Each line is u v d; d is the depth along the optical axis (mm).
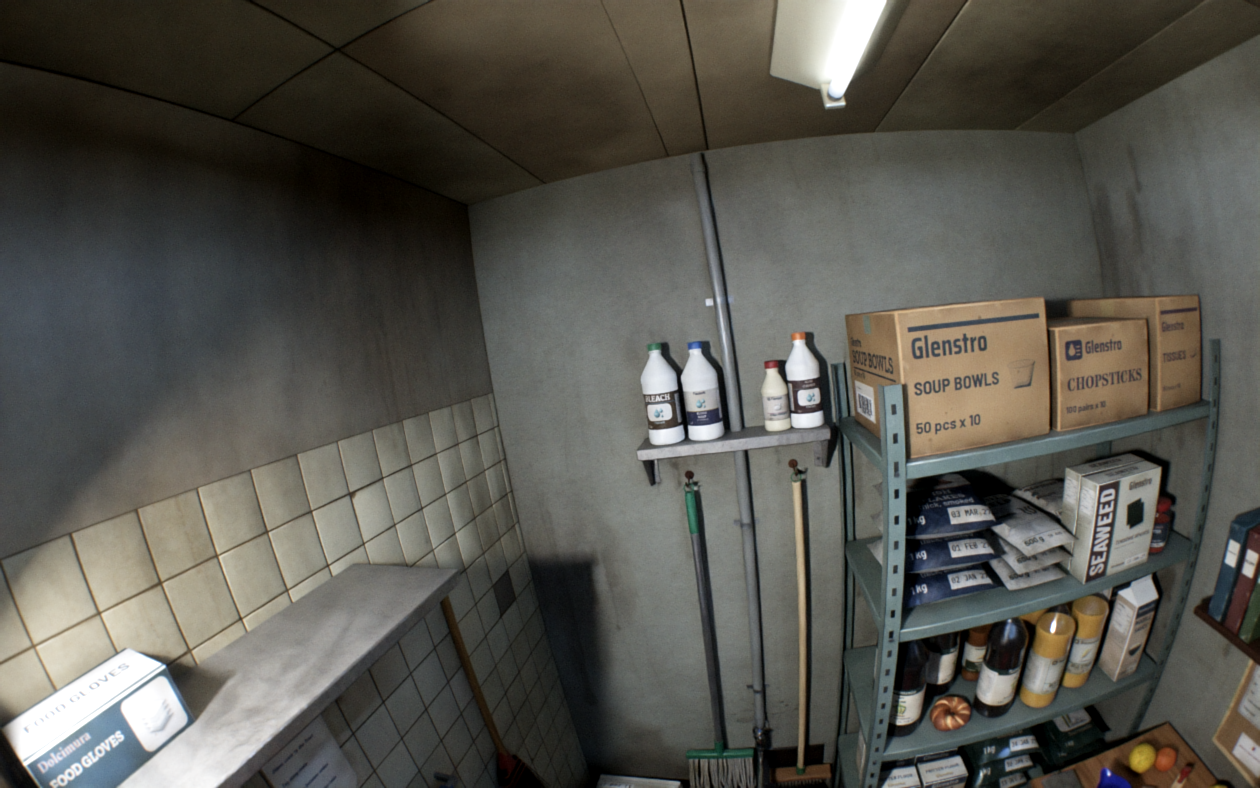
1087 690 750
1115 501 679
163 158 417
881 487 1056
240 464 557
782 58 694
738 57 707
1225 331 553
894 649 797
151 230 415
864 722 960
